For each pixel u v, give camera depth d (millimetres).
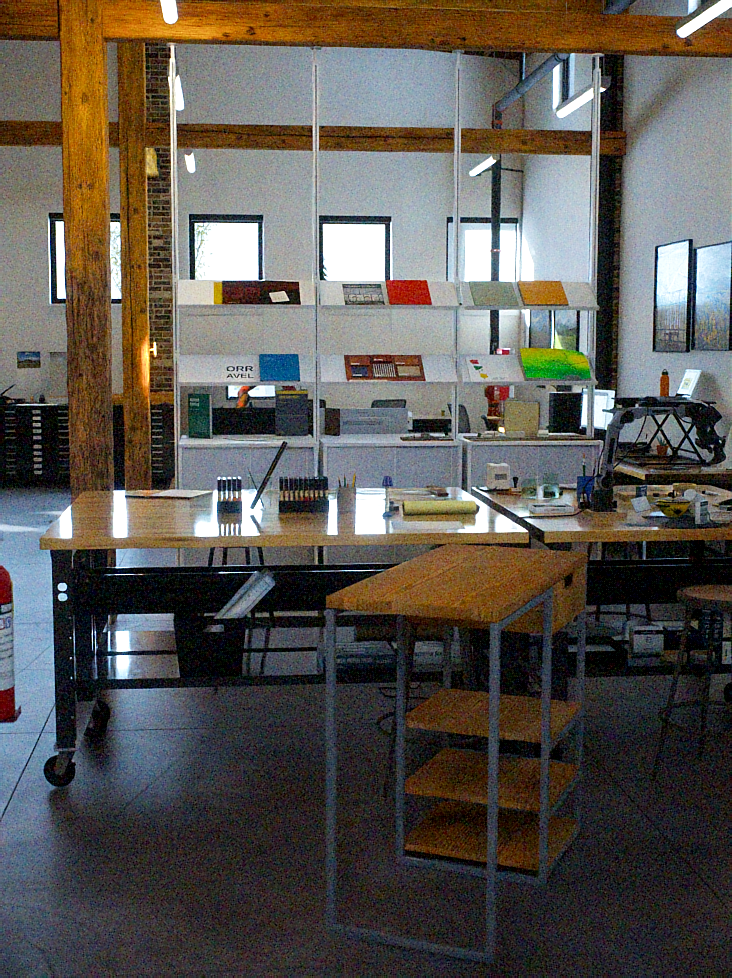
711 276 9992
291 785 5025
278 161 16039
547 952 3651
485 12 7677
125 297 11812
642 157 11672
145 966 3565
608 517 5407
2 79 15600
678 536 5071
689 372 10275
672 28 7799
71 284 7588
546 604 3988
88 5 7428
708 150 10076
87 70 7466
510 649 5087
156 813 4723
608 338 12554
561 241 14520
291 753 5414
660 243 11217
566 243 14308
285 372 7760
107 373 7679
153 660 5539
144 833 4530
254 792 4946
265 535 4905
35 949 3661
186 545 4878
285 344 16291
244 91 15906
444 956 3627
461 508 5490
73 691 4929
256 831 4552
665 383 10450
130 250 11771
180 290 7740
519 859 4142
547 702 4018
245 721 5868
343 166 16127
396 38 7641
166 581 5571
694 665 5479
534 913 3901
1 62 15578
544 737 4033
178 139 11723
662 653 5575
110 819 4662
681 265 10648
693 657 5583
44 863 4266
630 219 12040
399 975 3518
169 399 15466
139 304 11832
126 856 4327
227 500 5582
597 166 7947
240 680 5285
